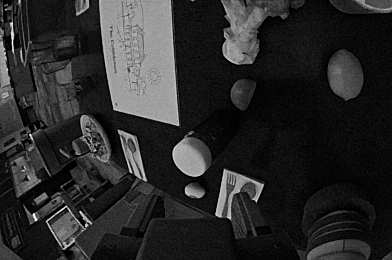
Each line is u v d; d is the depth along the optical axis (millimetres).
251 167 374
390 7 64
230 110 345
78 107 2578
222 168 421
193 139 255
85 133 744
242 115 335
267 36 246
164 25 334
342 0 113
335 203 243
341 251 167
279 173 341
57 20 722
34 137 1462
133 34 388
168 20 324
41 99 4532
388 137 179
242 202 110
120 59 451
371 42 150
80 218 2795
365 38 154
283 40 235
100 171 3242
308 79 239
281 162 328
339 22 170
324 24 186
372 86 175
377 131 192
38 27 628
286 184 341
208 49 312
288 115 284
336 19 170
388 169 191
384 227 212
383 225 214
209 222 57
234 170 404
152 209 108
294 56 237
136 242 70
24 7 620
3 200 2603
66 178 4076
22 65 3831
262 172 364
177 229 54
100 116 656
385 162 193
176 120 433
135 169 662
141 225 92
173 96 406
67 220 3084
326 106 238
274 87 278
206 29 295
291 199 348
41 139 1495
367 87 182
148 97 453
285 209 368
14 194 2897
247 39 213
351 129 223
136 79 449
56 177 3814
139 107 490
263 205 401
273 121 305
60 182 3906
